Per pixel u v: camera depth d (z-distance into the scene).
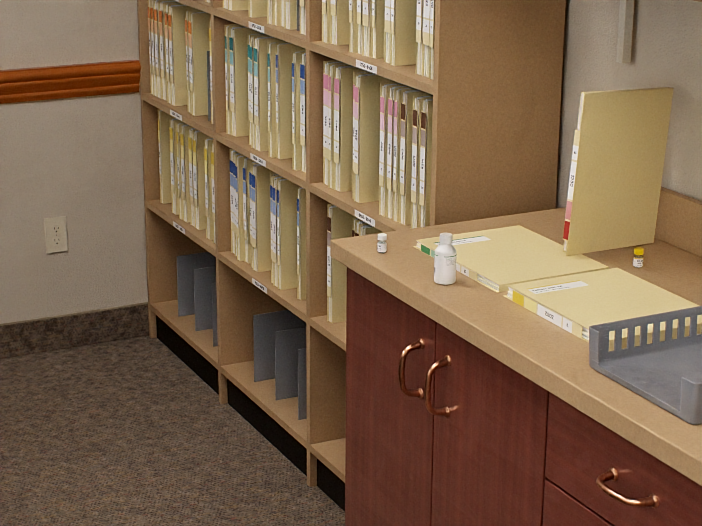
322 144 3.668
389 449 2.885
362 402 2.965
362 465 3.003
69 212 4.755
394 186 3.347
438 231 2.985
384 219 3.389
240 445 4.172
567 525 2.356
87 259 4.826
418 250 2.865
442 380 2.659
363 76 3.429
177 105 4.537
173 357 4.800
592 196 2.782
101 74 4.649
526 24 3.114
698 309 2.374
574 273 2.698
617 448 2.207
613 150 2.784
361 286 2.900
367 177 3.507
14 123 4.597
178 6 4.452
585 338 2.416
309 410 3.865
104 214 4.810
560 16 3.146
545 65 3.163
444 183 3.131
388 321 2.817
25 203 4.683
